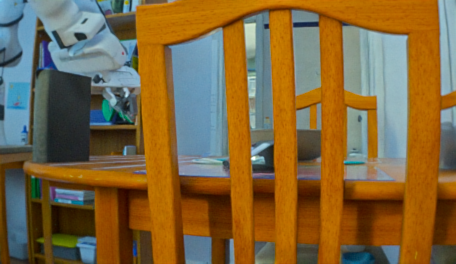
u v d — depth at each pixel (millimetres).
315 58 3796
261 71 3922
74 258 2247
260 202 683
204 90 2287
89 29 796
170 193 547
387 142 1996
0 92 1253
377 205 628
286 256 518
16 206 2676
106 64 876
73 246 2223
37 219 2329
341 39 462
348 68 3704
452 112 1900
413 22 422
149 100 537
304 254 1151
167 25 511
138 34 525
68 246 2213
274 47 486
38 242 2320
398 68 1991
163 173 546
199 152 2282
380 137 1990
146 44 525
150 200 558
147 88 535
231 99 513
